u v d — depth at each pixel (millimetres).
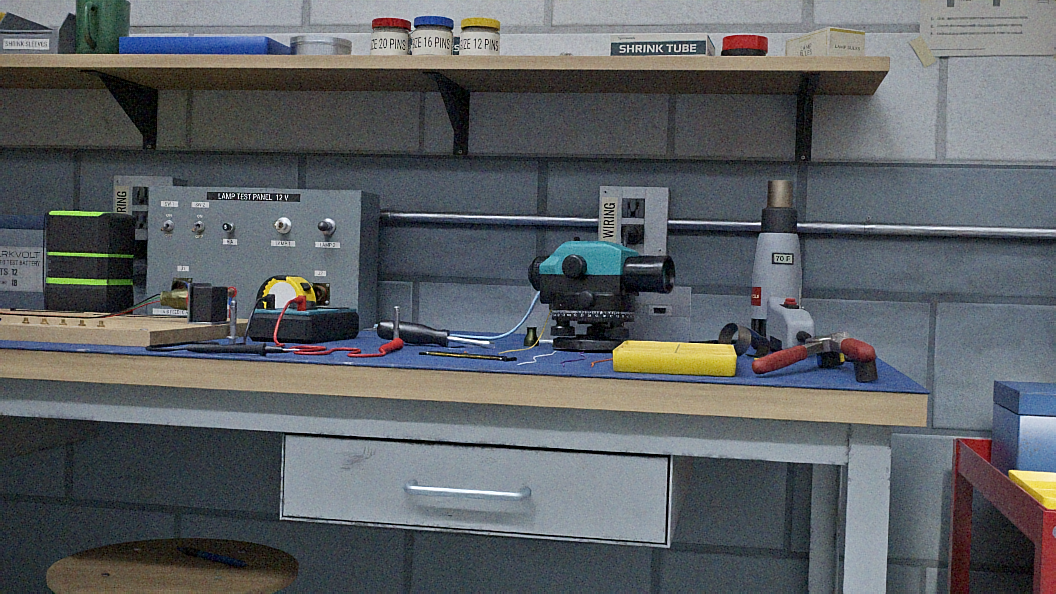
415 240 1978
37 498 2103
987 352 1824
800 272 1698
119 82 1946
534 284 1603
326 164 2003
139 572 1562
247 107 2024
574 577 1939
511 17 1946
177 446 2055
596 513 1256
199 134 2040
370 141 1988
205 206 1871
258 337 1529
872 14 1848
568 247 1570
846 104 1856
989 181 1822
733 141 1886
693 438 1230
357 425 1291
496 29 1824
